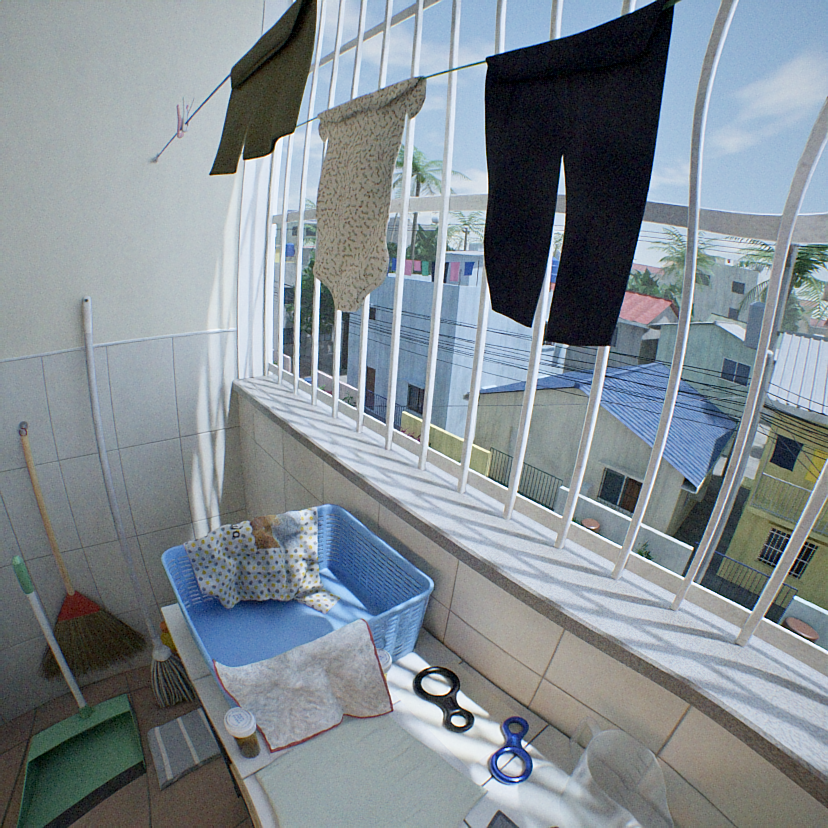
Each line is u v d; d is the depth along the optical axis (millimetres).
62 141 772
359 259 655
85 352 955
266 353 1335
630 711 425
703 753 356
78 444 1023
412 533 733
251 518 1421
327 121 677
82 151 806
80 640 1079
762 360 357
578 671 492
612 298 361
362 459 860
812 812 300
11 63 691
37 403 914
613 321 368
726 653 381
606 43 291
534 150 391
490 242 446
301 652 495
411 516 697
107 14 751
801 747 294
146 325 1081
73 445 1013
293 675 487
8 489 898
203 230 1103
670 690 367
